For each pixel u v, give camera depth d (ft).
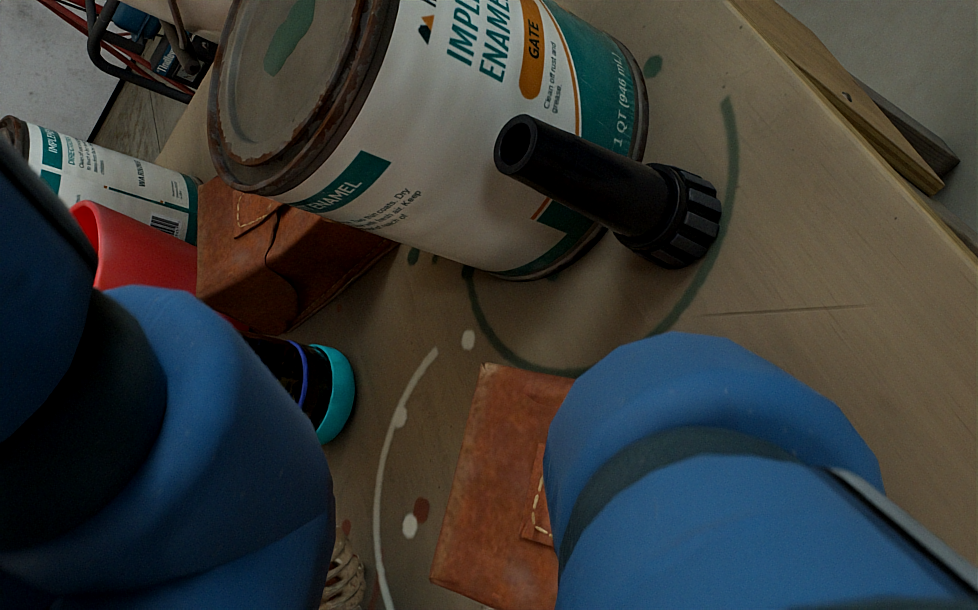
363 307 1.499
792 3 3.968
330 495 0.269
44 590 0.213
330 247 1.438
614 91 1.083
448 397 1.292
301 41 0.960
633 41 1.168
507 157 0.891
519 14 0.989
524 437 0.901
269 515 0.233
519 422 0.907
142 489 0.201
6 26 9.645
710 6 1.086
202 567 0.221
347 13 0.881
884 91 3.564
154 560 0.211
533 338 1.190
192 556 0.216
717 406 0.207
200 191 1.582
